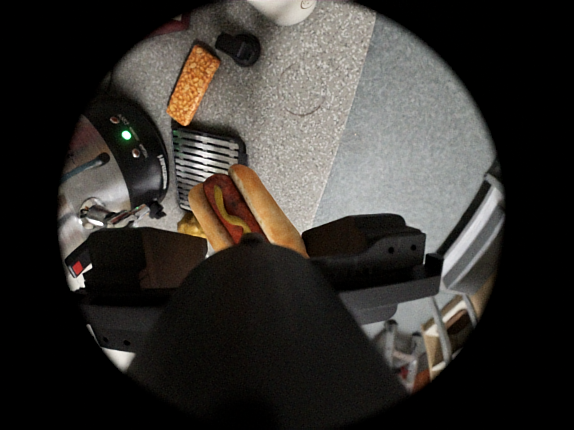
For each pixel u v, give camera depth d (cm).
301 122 28.3
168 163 37.2
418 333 185.5
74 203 19.8
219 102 29.2
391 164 111.8
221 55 25.5
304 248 15.3
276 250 5.7
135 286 7.5
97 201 22.7
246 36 22.5
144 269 8.0
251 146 31.9
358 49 21.9
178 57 26.5
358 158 114.6
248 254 5.2
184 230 37.4
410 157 107.1
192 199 13.2
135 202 30.1
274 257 5.1
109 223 19.9
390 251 8.3
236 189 13.8
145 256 8.2
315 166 31.3
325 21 20.9
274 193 35.6
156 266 9.0
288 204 36.2
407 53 81.1
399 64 84.9
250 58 22.3
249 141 31.5
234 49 20.8
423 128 97.5
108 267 8.0
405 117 97.2
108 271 7.6
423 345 201.9
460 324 154.5
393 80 89.6
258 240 6.4
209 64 25.2
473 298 130.8
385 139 105.5
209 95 28.9
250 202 13.4
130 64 28.0
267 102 27.8
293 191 34.5
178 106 29.3
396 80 89.2
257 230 14.2
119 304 7.2
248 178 13.2
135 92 30.7
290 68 24.8
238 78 26.8
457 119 90.1
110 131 24.9
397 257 8.2
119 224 20.6
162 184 35.4
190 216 38.7
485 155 94.0
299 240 15.1
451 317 150.7
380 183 119.3
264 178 34.4
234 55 22.2
